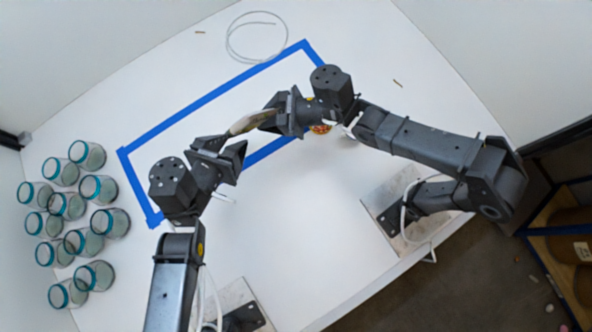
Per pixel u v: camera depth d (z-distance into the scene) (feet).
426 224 2.468
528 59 2.044
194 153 1.618
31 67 2.174
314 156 2.681
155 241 2.491
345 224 2.525
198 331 1.239
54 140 2.752
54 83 2.510
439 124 2.758
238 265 2.441
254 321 2.248
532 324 4.555
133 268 2.427
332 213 2.550
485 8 2.141
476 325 4.610
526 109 2.337
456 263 4.909
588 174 4.332
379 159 2.671
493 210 1.239
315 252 2.466
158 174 1.286
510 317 4.616
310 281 2.405
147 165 2.671
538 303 4.654
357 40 3.007
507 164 1.245
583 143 4.153
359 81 2.877
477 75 2.681
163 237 1.371
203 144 1.673
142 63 2.966
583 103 1.765
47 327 1.943
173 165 1.320
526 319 4.588
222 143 1.905
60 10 1.952
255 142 2.719
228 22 3.084
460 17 2.446
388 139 1.501
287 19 3.083
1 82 2.044
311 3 3.144
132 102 2.845
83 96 2.880
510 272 4.833
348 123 1.777
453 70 2.919
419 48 2.986
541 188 4.956
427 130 1.419
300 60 2.942
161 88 2.880
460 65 2.817
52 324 2.014
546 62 1.901
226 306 2.308
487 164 1.190
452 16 2.525
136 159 2.687
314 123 1.832
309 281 2.405
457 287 4.800
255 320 2.250
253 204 2.574
